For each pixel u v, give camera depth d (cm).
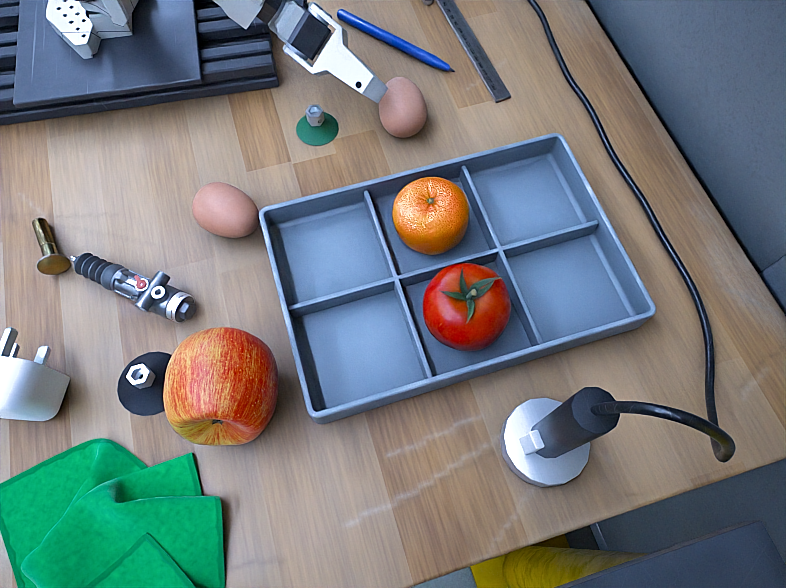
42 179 49.5
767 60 42.1
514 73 54.8
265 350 38.0
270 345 43.4
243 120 52.3
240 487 39.2
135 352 43.2
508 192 48.8
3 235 47.3
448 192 43.2
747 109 44.9
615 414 29.4
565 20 57.7
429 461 40.0
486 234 46.2
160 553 36.1
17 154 50.6
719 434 25.6
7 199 48.7
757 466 40.1
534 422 39.2
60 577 34.8
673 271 46.2
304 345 43.0
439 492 39.1
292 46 45.5
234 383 34.8
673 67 51.5
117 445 40.0
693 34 48.2
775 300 45.2
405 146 51.2
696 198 49.0
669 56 51.6
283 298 41.8
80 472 39.5
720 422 41.2
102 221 47.9
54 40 51.2
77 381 42.3
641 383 42.4
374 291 44.0
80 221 47.8
